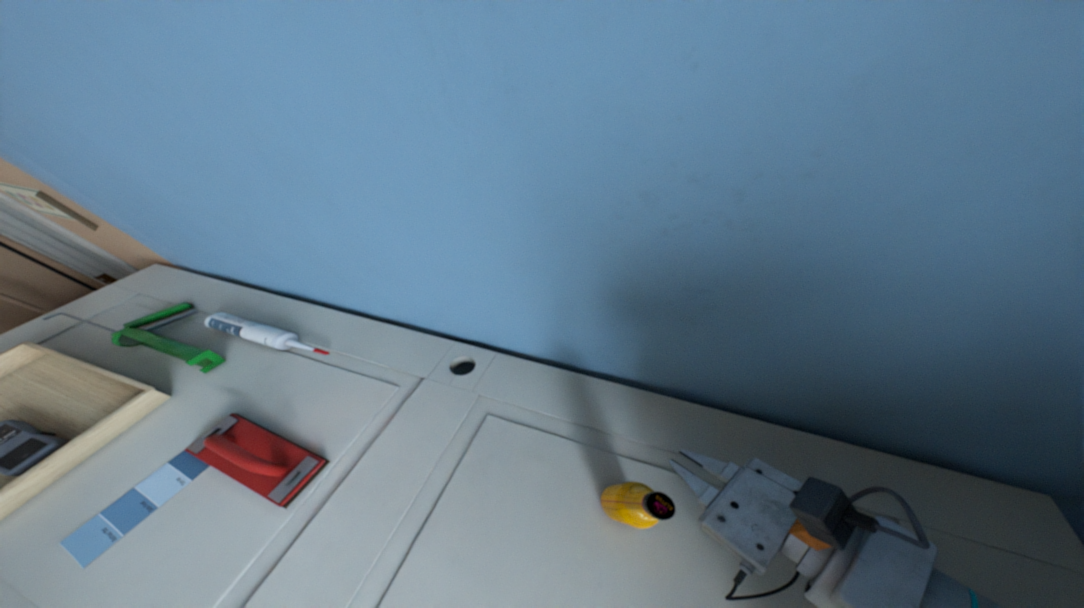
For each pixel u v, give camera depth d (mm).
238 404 596
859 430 517
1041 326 267
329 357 678
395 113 284
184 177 495
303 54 264
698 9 172
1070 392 317
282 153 377
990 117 173
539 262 402
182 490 490
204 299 813
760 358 431
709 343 438
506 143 275
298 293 818
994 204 205
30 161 627
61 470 503
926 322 299
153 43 300
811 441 530
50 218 941
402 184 359
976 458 479
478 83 240
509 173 301
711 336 423
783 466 502
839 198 231
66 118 456
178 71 320
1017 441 412
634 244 328
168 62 314
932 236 233
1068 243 211
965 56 158
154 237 792
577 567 416
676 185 260
